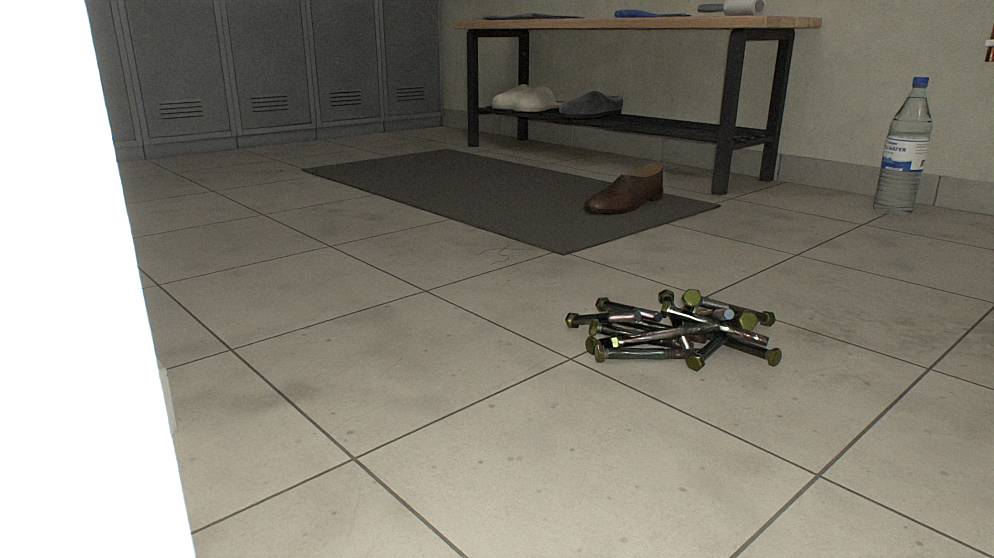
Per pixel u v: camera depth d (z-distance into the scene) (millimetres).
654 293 1104
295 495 622
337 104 2654
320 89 2593
